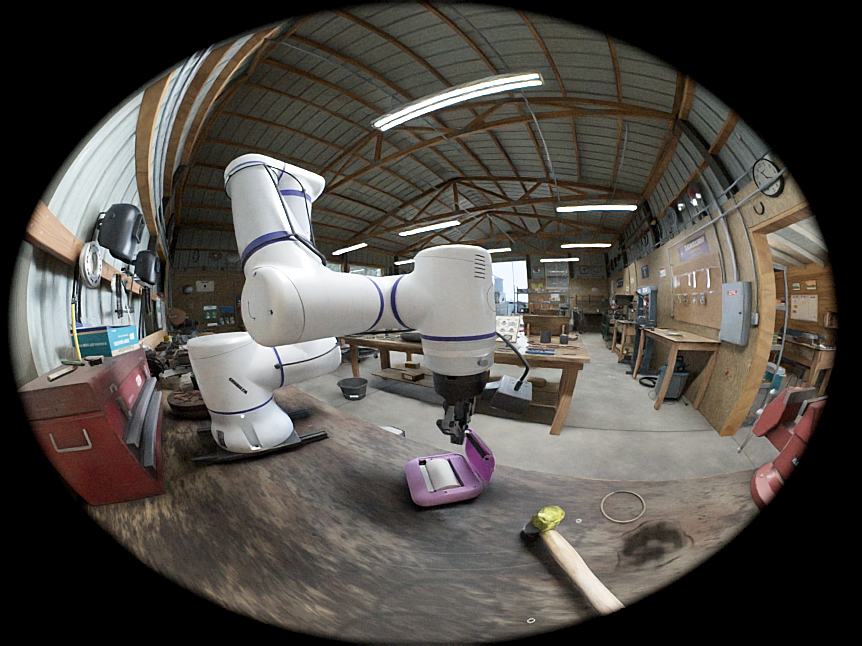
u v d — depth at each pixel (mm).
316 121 1683
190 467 195
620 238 4058
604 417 1482
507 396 254
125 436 98
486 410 1987
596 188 2547
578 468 924
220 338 305
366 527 171
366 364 3833
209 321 3373
